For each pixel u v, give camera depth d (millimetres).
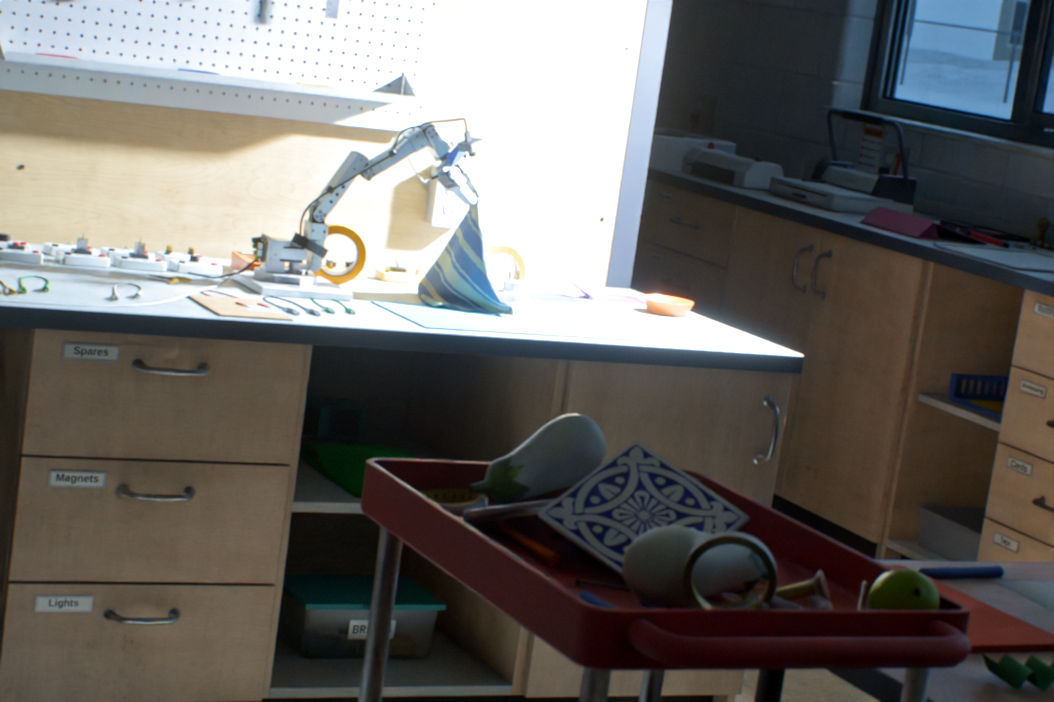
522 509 2401
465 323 4075
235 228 4477
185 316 3755
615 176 4807
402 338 3925
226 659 3939
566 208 4774
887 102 7150
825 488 6066
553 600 2099
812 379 6144
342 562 4713
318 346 4590
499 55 4637
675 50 8073
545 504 2394
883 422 5851
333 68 4461
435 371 4581
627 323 4375
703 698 4464
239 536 3901
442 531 2319
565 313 4391
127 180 4365
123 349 3745
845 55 7166
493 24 4617
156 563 3848
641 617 2058
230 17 4353
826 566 2442
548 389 4145
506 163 4694
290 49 4416
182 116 4384
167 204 4408
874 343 5902
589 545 2315
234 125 4432
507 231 4727
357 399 4650
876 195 6352
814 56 7289
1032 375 5341
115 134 4337
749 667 2121
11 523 3747
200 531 3869
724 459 4285
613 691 4288
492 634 4298
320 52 4443
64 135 4296
